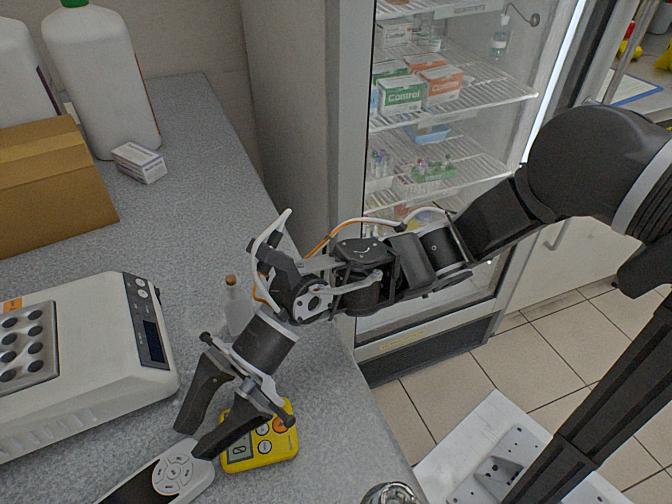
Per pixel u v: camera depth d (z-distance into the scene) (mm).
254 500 475
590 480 900
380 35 1209
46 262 722
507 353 1662
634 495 1323
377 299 545
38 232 728
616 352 1671
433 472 906
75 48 779
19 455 490
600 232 1503
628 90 1183
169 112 1087
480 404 1011
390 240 548
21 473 494
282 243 759
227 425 452
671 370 472
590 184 419
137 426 531
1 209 678
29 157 722
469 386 1564
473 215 534
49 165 707
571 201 435
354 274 519
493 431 967
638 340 475
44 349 503
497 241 512
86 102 842
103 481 488
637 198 390
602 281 1925
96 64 807
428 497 873
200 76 1238
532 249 1395
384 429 530
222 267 717
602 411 558
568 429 620
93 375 487
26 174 689
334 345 613
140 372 501
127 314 551
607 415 555
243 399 458
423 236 595
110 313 547
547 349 1676
